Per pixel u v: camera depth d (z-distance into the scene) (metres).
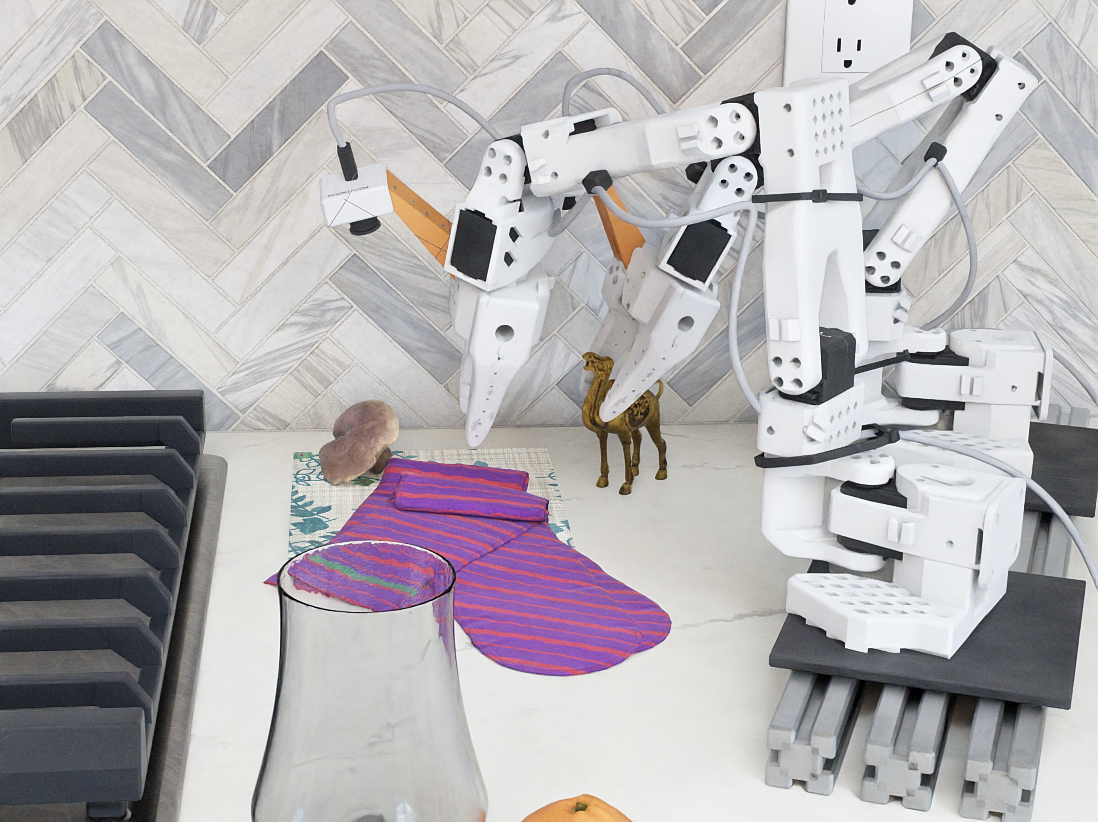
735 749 0.924
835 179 0.951
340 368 1.299
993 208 1.309
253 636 1.025
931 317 1.329
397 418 1.215
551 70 1.249
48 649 0.916
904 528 0.944
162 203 1.252
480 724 0.942
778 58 1.262
